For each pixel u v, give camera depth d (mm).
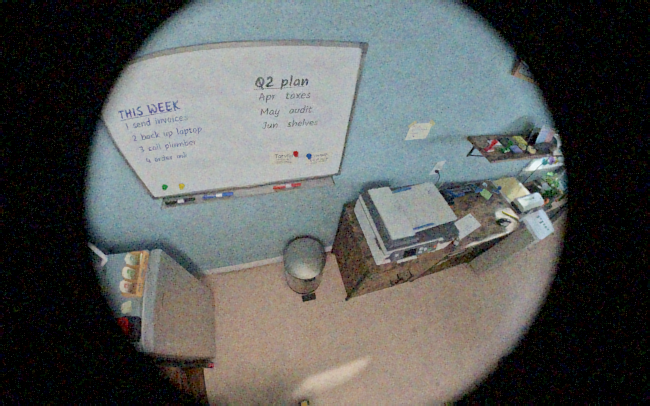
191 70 551
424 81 795
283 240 1536
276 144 844
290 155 907
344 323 1549
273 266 1768
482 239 1253
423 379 1335
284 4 497
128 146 659
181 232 1148
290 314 1553
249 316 1510
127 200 857
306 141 872
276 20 525
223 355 1327
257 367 1311
